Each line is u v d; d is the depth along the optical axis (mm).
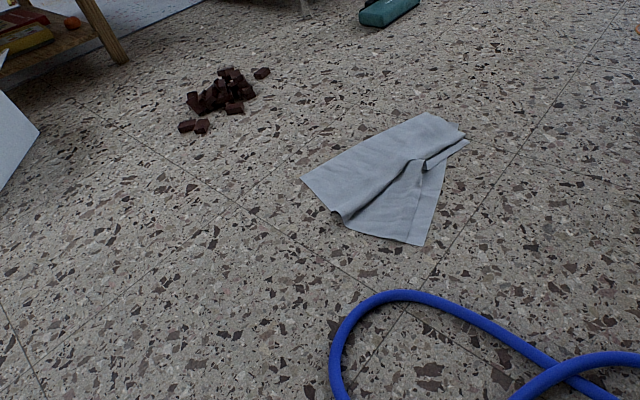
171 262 633
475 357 450
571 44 940
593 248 529
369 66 1025
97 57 1422
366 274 556
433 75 938
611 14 1021
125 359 519
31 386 513
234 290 573
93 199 792
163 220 711
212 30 1436
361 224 625
